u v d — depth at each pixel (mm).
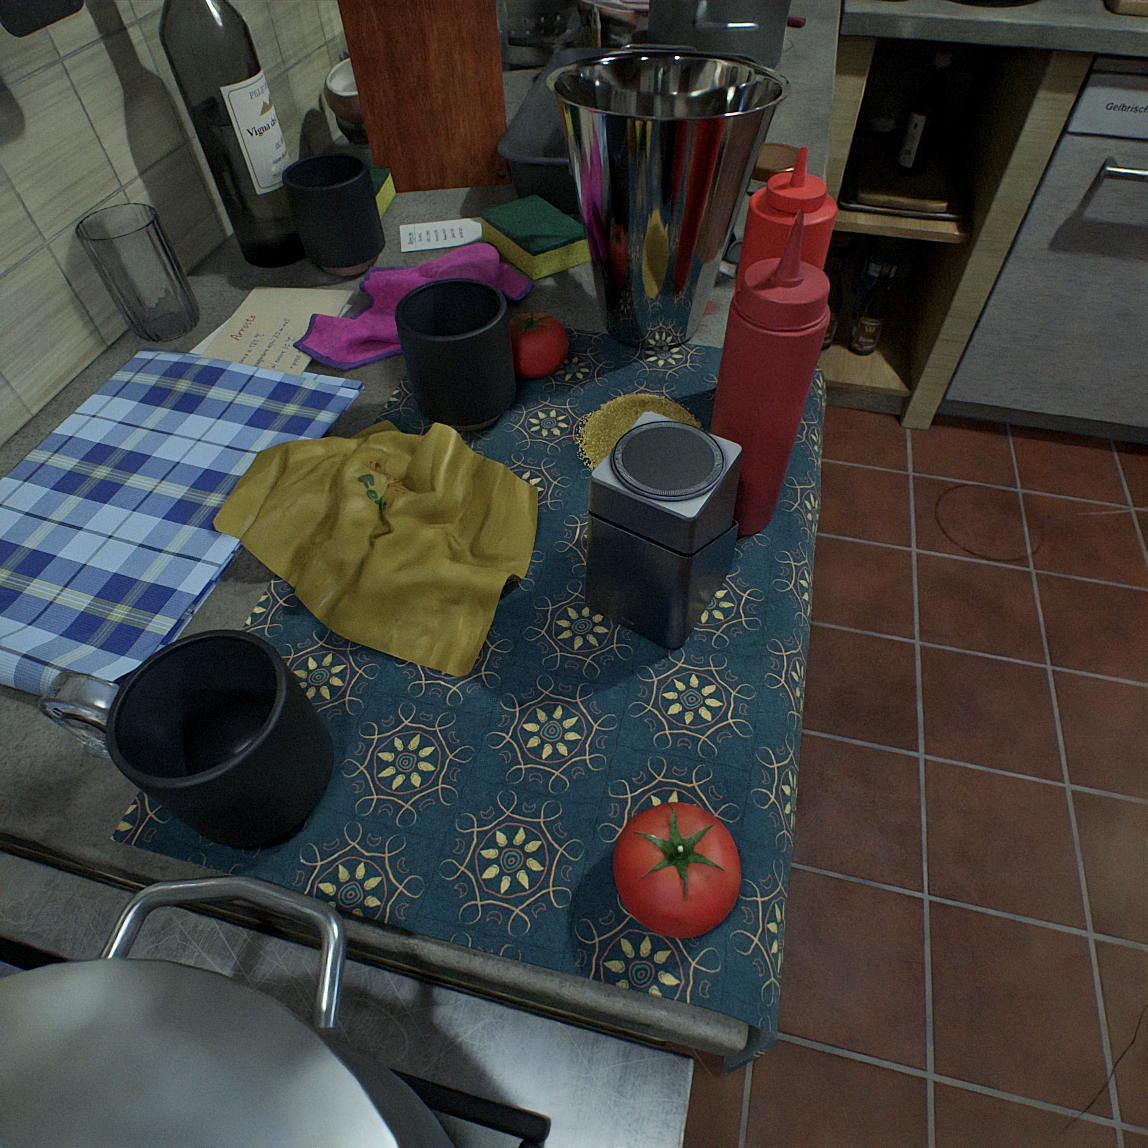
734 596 461
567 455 547
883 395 1903
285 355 631
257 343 644
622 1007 326
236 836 342
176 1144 183
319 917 257
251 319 671
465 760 398
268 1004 212
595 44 955
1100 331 1583
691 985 324
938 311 1722
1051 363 1668
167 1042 201
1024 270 1527
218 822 327
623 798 382
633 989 327
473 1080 345
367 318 669
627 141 478
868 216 1607
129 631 452
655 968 330
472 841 370
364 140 848
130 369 625
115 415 587
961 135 1793
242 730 394
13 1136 182
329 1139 189
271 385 601
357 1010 364
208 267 742
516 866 362
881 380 1872
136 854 373
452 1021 360
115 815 386
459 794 386
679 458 372
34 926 391
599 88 568
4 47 516
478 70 749
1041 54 1297
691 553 371
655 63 571
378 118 773
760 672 425
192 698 364
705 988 323
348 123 831
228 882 264
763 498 466
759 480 451
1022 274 1535
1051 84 1275
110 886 404
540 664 434
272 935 387
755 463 440
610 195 517
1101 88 1255
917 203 1562
